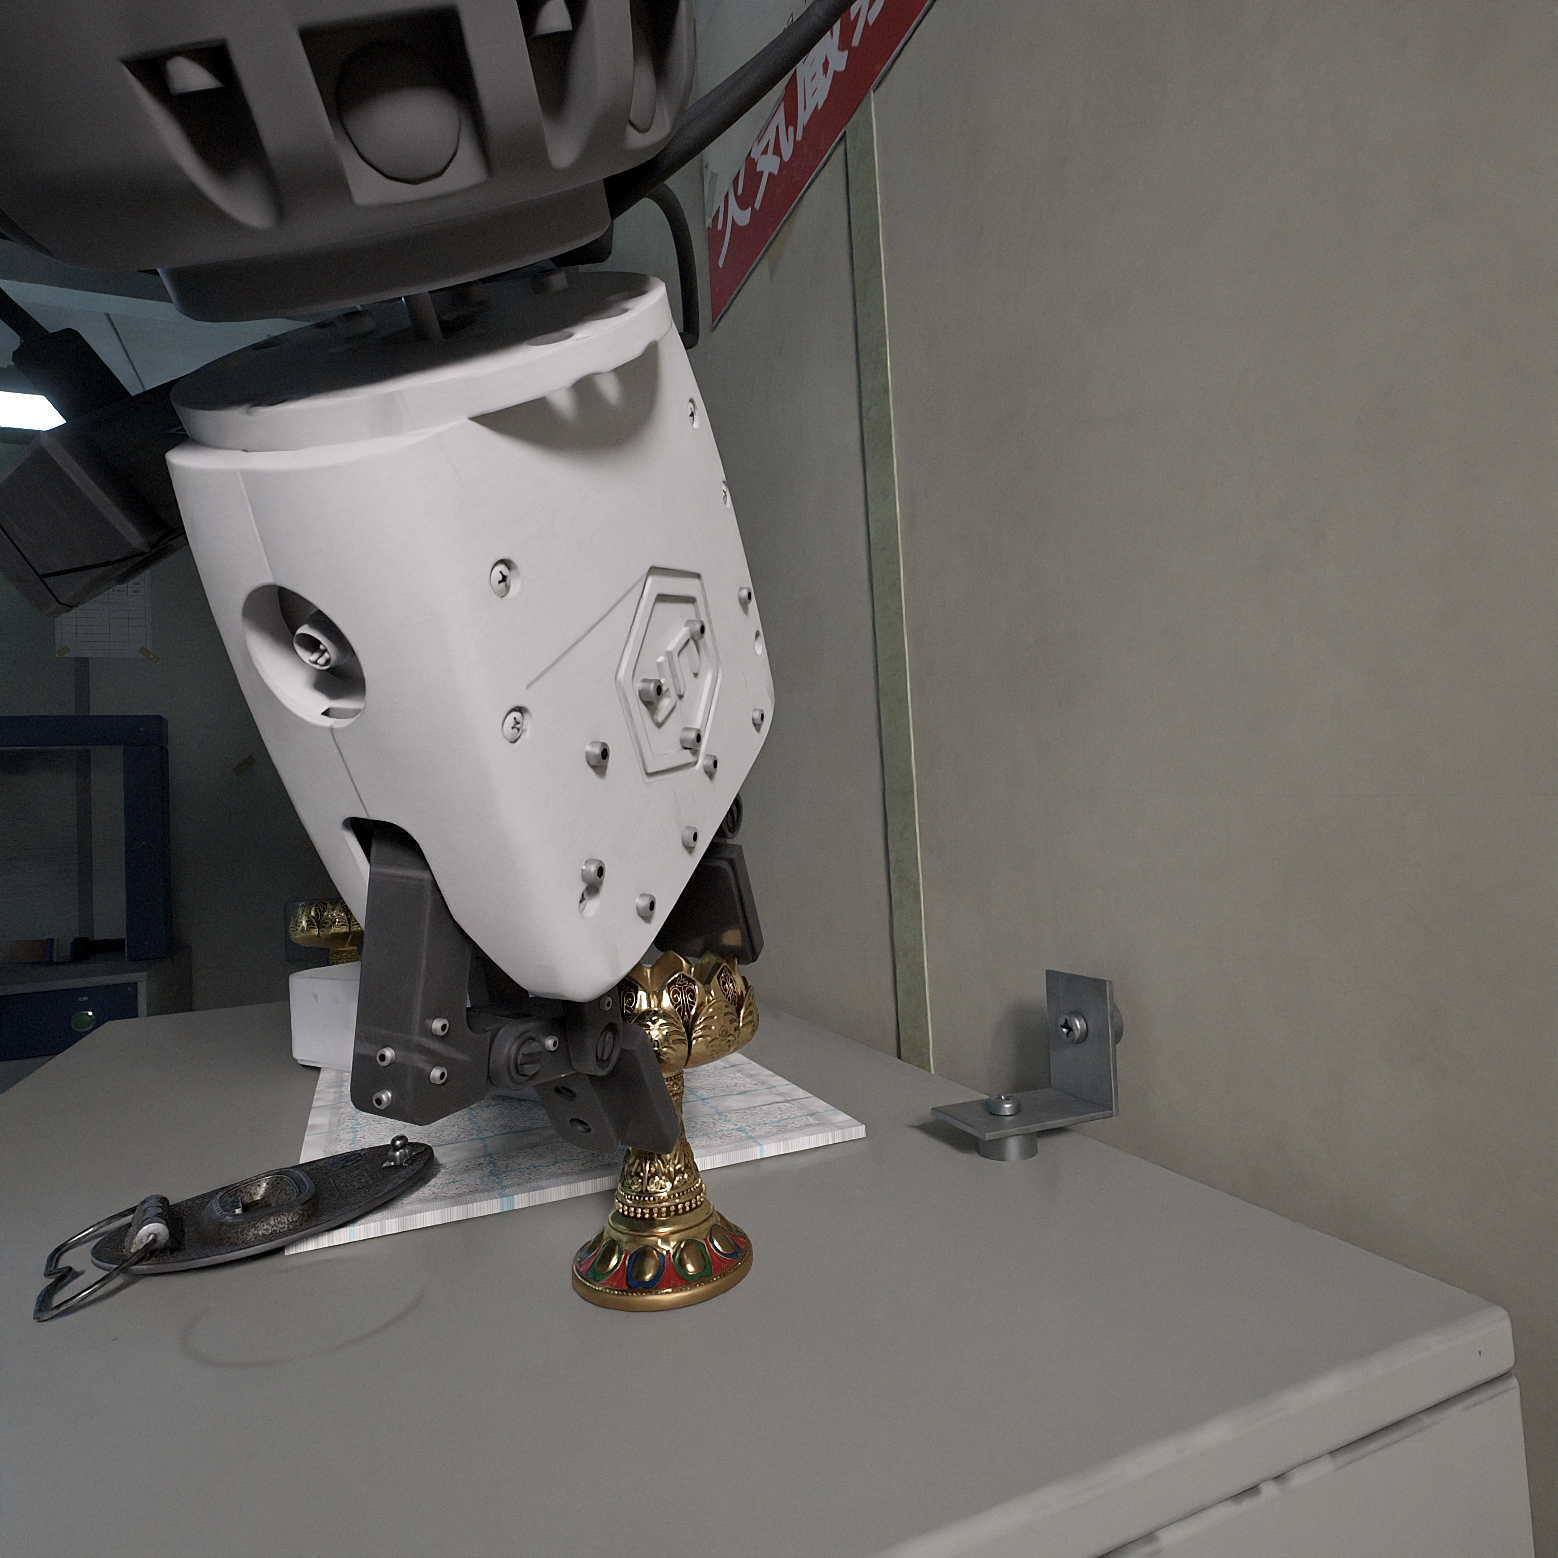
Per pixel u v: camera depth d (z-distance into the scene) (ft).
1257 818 0.908
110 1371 0.692
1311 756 0.855
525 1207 0.954
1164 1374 0.619
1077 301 1.113
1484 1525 0.648
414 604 0.404
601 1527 0.510
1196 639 0.969
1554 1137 0.687
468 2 0.311
